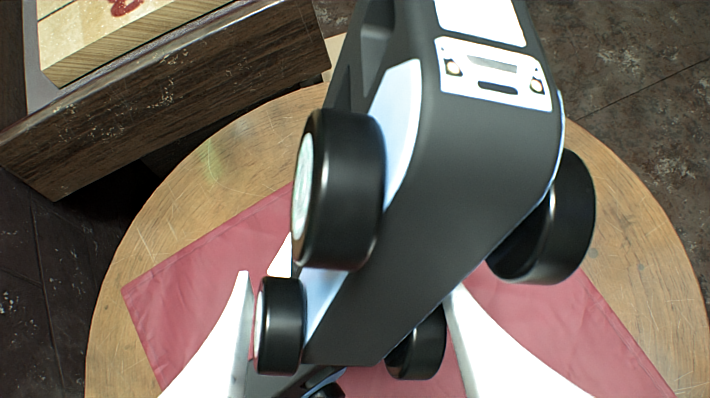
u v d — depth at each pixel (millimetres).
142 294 545
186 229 568
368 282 154
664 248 486
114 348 527
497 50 121
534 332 475
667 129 1532
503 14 130
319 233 115
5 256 859
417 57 114
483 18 126
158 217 579
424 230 131
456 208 123
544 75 121
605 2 1747
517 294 491
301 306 195
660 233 492
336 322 180
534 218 130
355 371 485
